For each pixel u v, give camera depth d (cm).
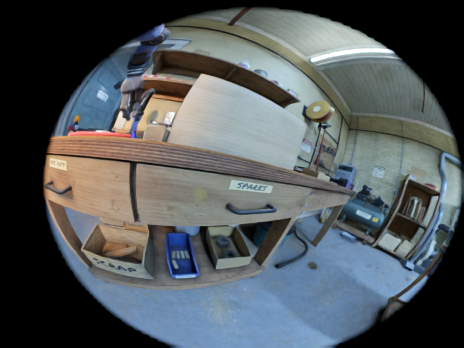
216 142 28.9
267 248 56.2
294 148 43.7
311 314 23.8
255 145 35.0
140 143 11.5
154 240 50.0
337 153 201.2
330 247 114.1
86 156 5.9
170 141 22.8
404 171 101.3
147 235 38.4
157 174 15.3
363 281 43.8
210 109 24.2
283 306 35.0
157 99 48.2
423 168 58.0
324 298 37.5
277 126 36.1
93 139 5.5
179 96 54.9
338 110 149.9
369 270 57.4
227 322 18.8
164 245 50.3
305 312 26.9
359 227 158.6
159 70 31.4
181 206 19.3
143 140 11.6
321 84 115.4
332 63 52.1
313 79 104.3
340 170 195.8
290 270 73.7
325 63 56.7
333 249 109.5
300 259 89.8
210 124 26.1
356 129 184.8
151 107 49.1
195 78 53.1
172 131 22.0
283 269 74.6
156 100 48.2
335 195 64.9
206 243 66.8
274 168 25.9
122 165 11.2
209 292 40.4
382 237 98.2
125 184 12.4
